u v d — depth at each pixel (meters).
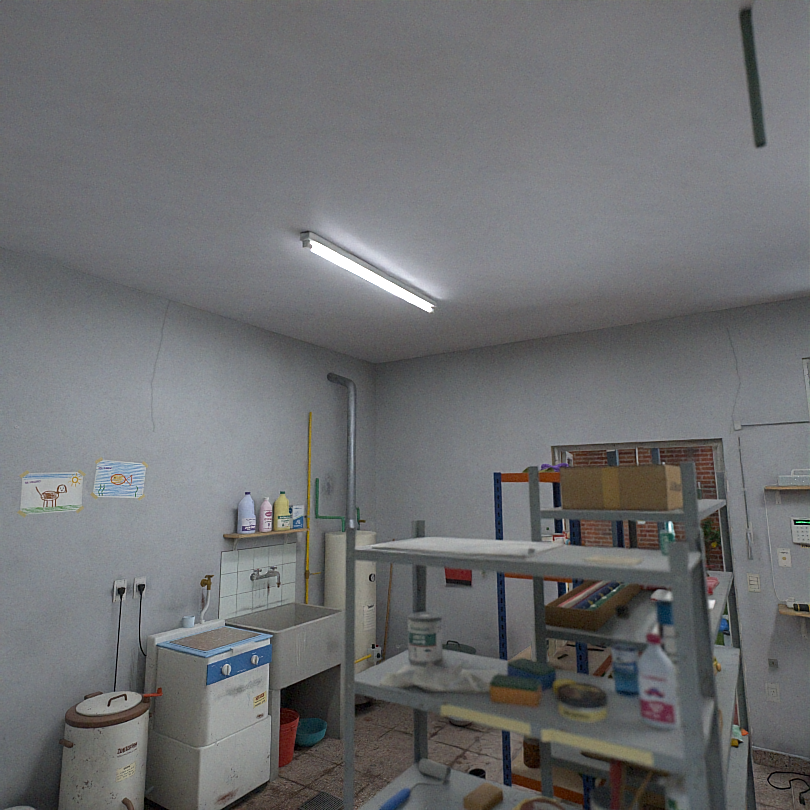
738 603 3.585
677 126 1.877
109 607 3.060
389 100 1.740
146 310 3.415
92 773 2.576
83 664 2.918
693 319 3.946
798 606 3.249
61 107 1.761
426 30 1.474
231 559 3.776
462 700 1.382
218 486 3.749
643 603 2.030
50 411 2.894
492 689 1.373
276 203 2.367
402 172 2.140
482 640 4.501
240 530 3.752
